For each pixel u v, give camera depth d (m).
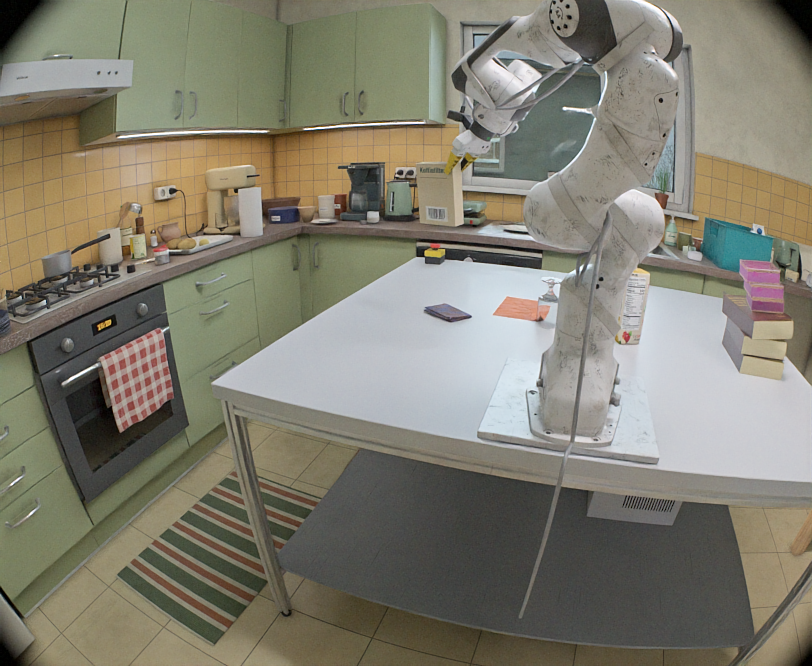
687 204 2.242
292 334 1.154
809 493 0.533
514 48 0.660
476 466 0.756
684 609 0.913
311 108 2.362
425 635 1.168
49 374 1.038
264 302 2.188
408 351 1.060
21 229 1.273
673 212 2.162
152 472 1.554
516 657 1.072
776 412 0.753
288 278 2.360
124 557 1.315
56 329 1.061
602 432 0.698
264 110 2.229
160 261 1.569
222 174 2.115
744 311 0.936
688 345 1.109
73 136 1.407
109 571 1.232
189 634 1.074
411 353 1.050
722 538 1.129
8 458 0.905
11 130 1.073
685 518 1.252
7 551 0.847
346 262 2.365
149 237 2.023
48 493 1.055
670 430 0.731
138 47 1.302
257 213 2.026
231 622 1.148
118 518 1.432
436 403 0.841
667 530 1.216
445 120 2.460
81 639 0.917
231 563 1.385
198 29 1.575
